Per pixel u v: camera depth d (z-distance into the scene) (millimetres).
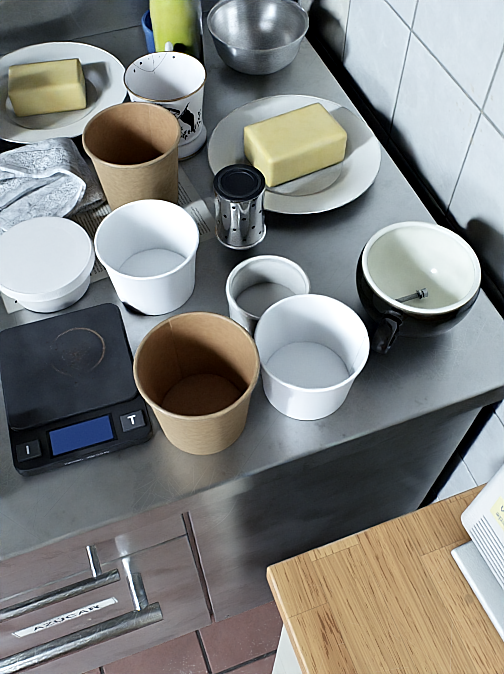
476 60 646
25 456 560
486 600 508
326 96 848
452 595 518
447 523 549
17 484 566
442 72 707
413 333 603
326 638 501
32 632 838
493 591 512
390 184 762
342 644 499
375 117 889
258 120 799
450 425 759
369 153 764
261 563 967
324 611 512
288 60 841
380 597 517
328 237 718
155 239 688
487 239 721
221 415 501
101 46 906
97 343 618
